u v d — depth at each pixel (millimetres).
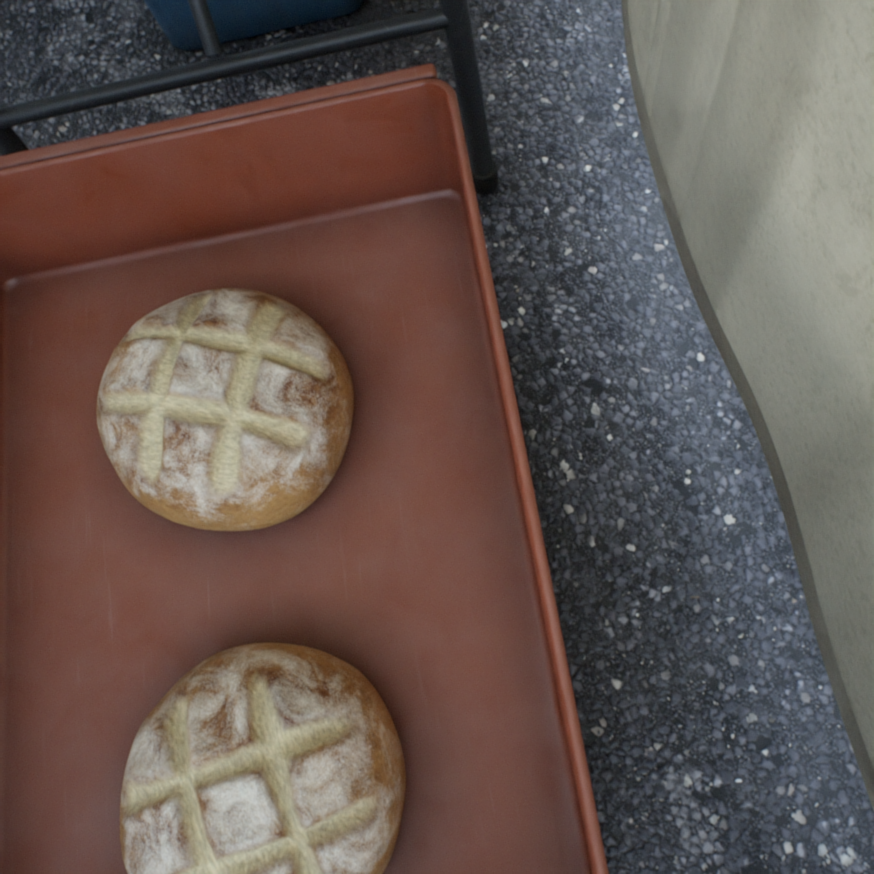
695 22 603
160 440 551
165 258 693
